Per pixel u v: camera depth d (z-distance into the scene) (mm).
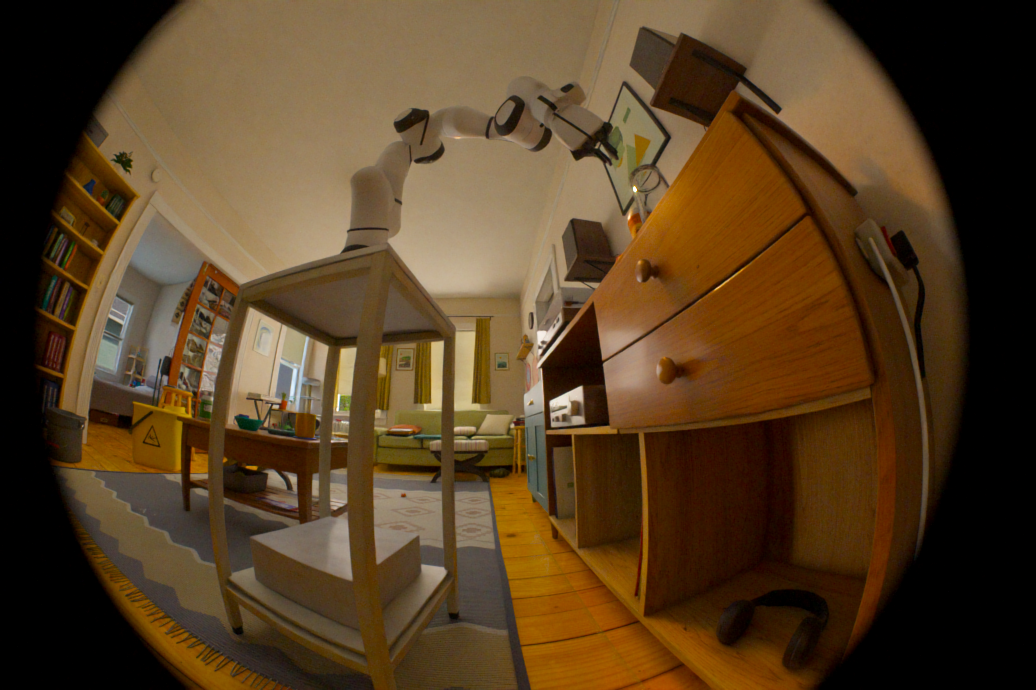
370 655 201
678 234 325
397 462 3012
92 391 856
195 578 280
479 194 2627
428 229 3093
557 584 648
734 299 238
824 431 301
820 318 135
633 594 410
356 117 1651
